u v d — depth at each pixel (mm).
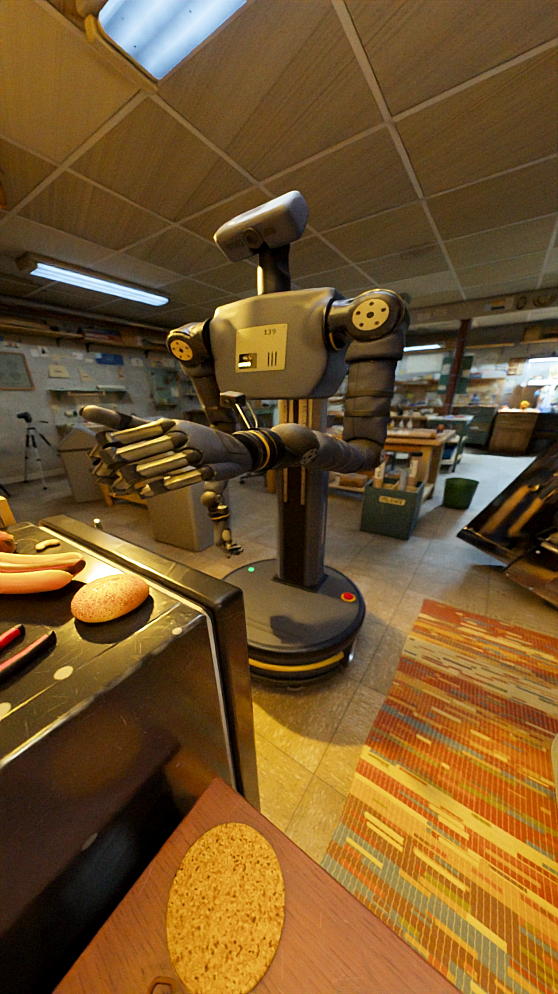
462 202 1673
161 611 332
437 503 2561
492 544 1432
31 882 229
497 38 902
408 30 878
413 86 1038
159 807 337
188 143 1256
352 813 669
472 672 1001
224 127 1184
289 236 566
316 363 631
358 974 234
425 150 1312
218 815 325
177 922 256
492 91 1061
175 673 307
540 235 2040
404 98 1080
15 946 231
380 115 1144
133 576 359
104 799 269
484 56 949
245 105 1096
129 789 292
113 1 754
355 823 653
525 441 4403
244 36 887
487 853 608
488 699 912
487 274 2694
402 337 560
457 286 2985
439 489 2936
